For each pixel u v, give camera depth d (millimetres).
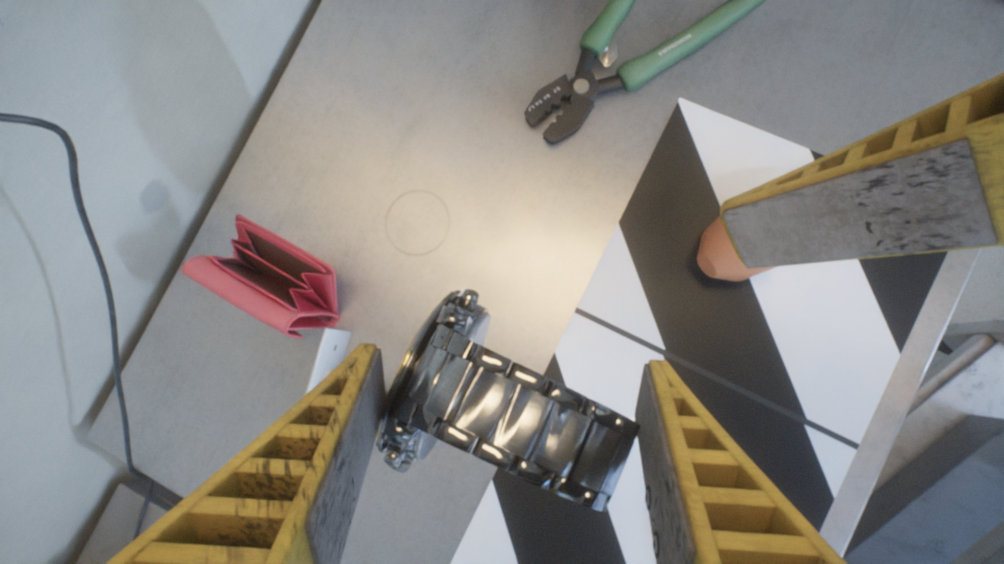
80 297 494
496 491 495
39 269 449
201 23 482
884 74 498
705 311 491
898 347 469
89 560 618
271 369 535
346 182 549
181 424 539
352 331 530
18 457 511
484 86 543
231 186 563
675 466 113
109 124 448
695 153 509
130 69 444
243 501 103
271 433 116
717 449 119
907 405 464
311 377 475
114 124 452
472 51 549
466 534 493
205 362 544
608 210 514
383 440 152
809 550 97
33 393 495
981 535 884
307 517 101
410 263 531
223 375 540
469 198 531
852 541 921
